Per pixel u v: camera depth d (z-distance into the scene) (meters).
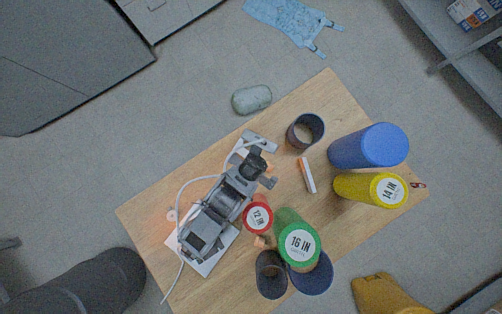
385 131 0.599
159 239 0.838
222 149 0.876
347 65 1.715
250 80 1.703
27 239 1.574
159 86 1.697
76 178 1.619
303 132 0.884
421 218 1.587
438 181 1.616
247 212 0.575
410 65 1.713
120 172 1.624
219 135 1.654
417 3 1.550
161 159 1.634
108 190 1.609
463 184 1.613
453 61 1.515
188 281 0.821
